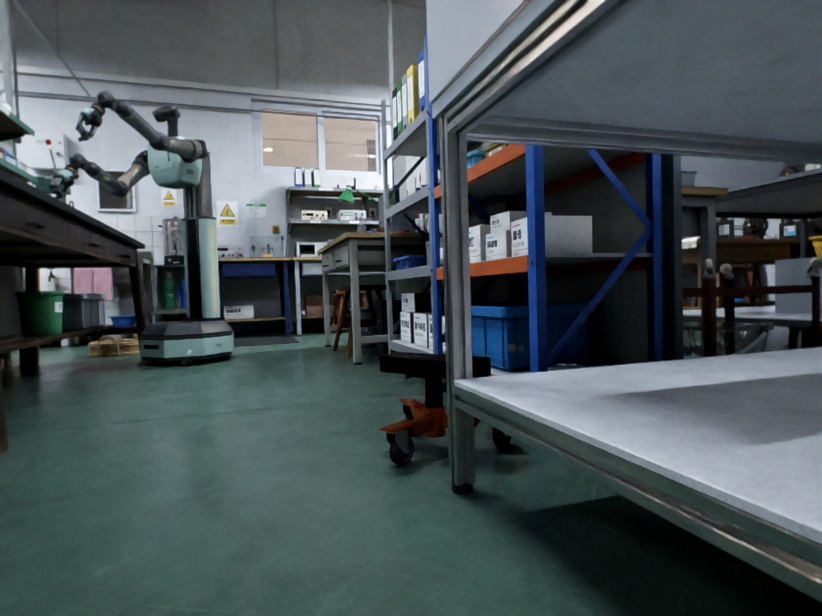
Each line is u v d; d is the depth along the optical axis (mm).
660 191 1470
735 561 743
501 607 652
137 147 5165
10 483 1157
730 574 711
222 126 5416
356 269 2883
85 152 5022
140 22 5147
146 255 5196
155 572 761
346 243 2986
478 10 798
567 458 645
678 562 745
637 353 1626
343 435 1466
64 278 4991
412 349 2443
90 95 4936
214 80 5380
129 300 5170
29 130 2760
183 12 5270
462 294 1007
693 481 460
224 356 3328
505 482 1073
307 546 826
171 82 5214
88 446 1433
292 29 5620
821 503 398
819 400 736
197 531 891
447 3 914
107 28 5056
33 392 2325
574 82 863
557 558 766
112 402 2042
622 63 795
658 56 774
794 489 426
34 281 3285
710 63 804
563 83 866
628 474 540
